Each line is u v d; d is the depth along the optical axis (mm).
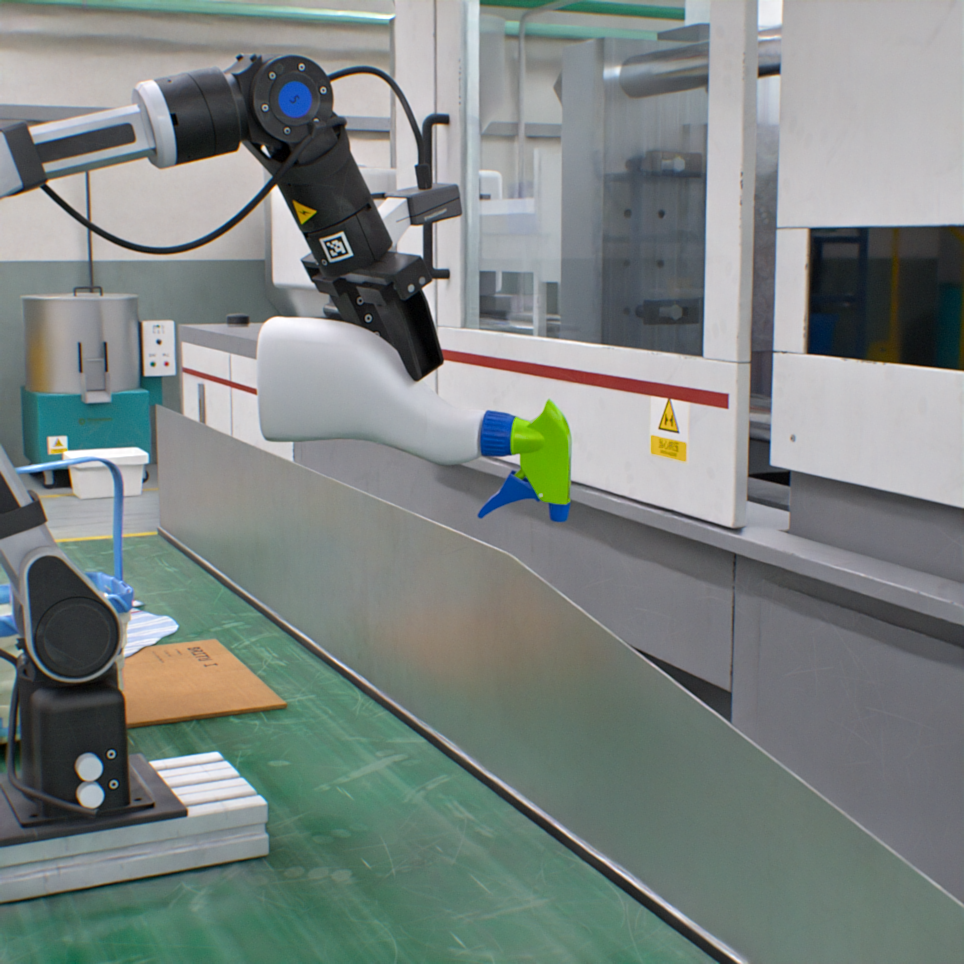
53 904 981
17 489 984
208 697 1421
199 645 1607
